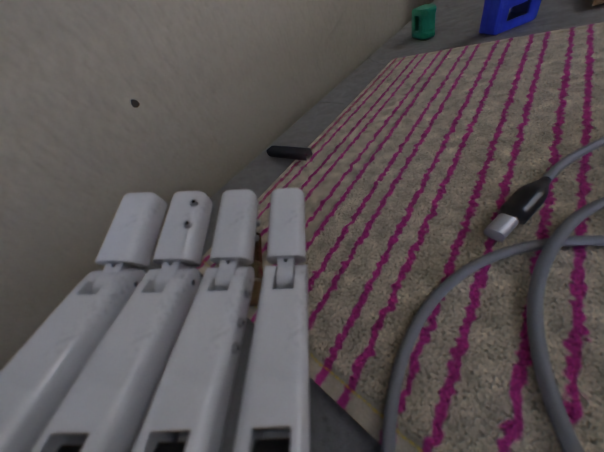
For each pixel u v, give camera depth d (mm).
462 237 113
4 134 162
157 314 58
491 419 70
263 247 157
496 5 256
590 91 151
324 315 111
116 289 65
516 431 67
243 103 297
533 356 74
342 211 155
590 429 63
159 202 86
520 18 263
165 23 213
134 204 80
